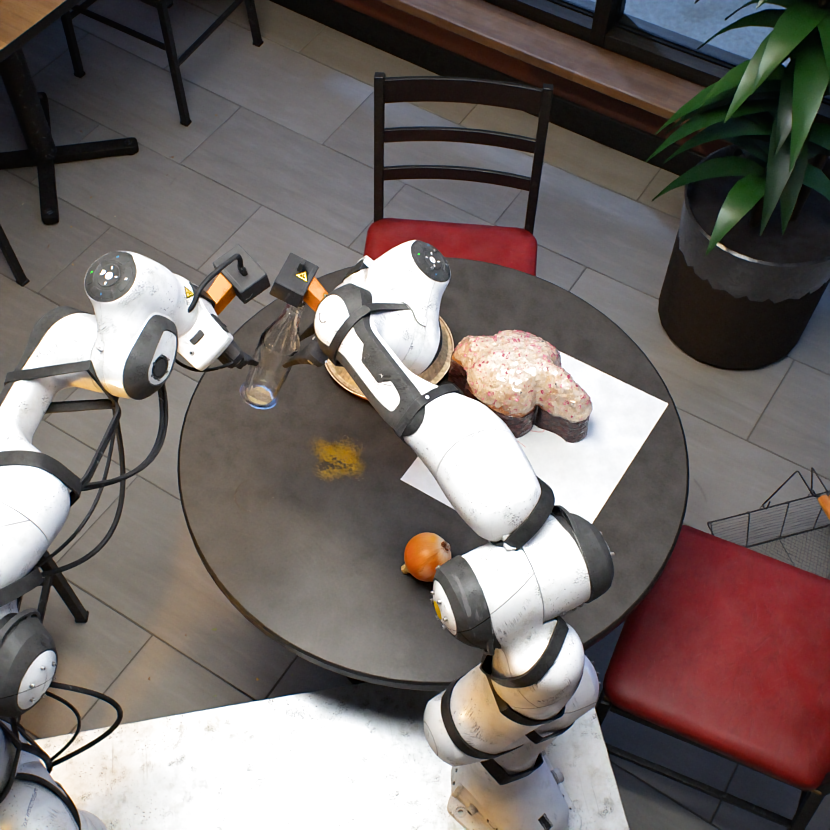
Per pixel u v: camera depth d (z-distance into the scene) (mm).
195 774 1890
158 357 1431
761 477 2862
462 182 3448
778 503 2820
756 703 2050
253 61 3752
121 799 1869
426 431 1376
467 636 1315
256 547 1909
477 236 2695
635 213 3374
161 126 3577
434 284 1532
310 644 1812
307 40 3812
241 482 1981
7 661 1257
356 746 1915
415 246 1538
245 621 2638
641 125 3419
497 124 3590
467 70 3633
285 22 3862
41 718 2515
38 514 1291
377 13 3698
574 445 2025
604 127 3485
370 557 1899
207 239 3313
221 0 3922
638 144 3459
